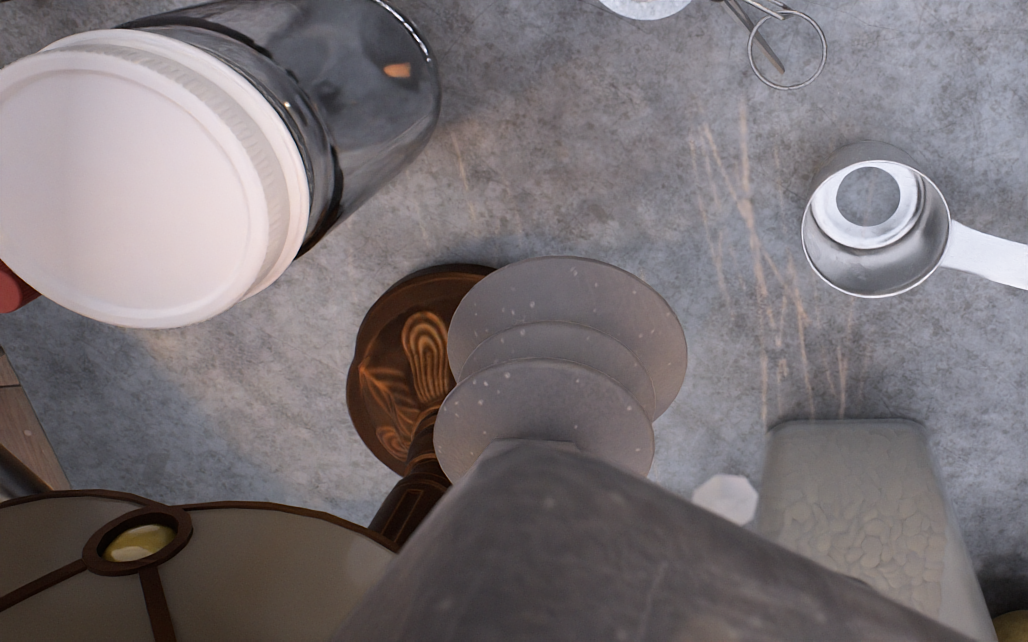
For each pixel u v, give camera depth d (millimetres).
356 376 360
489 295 86
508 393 75
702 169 341
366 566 165
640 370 84
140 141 203
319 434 384
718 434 386
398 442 358
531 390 75
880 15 320
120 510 162
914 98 332
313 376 374
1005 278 321
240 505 166
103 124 202
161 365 371
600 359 81
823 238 346
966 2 319
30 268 214
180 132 203
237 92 211
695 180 343
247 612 148
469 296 87
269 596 152
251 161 205
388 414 352
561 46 323
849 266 340
